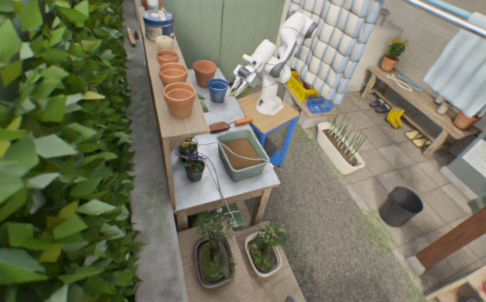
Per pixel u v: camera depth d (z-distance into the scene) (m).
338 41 1.694
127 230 0.896
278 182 1.256
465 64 1.234
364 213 2.127
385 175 2.488
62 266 0.390
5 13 0.414
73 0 0.820
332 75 1.795
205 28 2.514
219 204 1.232
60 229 0.283
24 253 0.212
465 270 1.900
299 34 1.611
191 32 2.487
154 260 0.855
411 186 2.435
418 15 3.019
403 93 2.899
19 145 0.247
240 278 1.075
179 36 2.468
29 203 0.278
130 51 1.812
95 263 0.418
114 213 0.617
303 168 2.384
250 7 2.574
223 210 1.617
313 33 1.561
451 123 2.592
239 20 2.621
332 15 1.688
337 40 1.699
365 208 2.165
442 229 2.134
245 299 1.023
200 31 2.511
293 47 1.430
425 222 2.158
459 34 1.242
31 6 0.333
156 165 1.137
